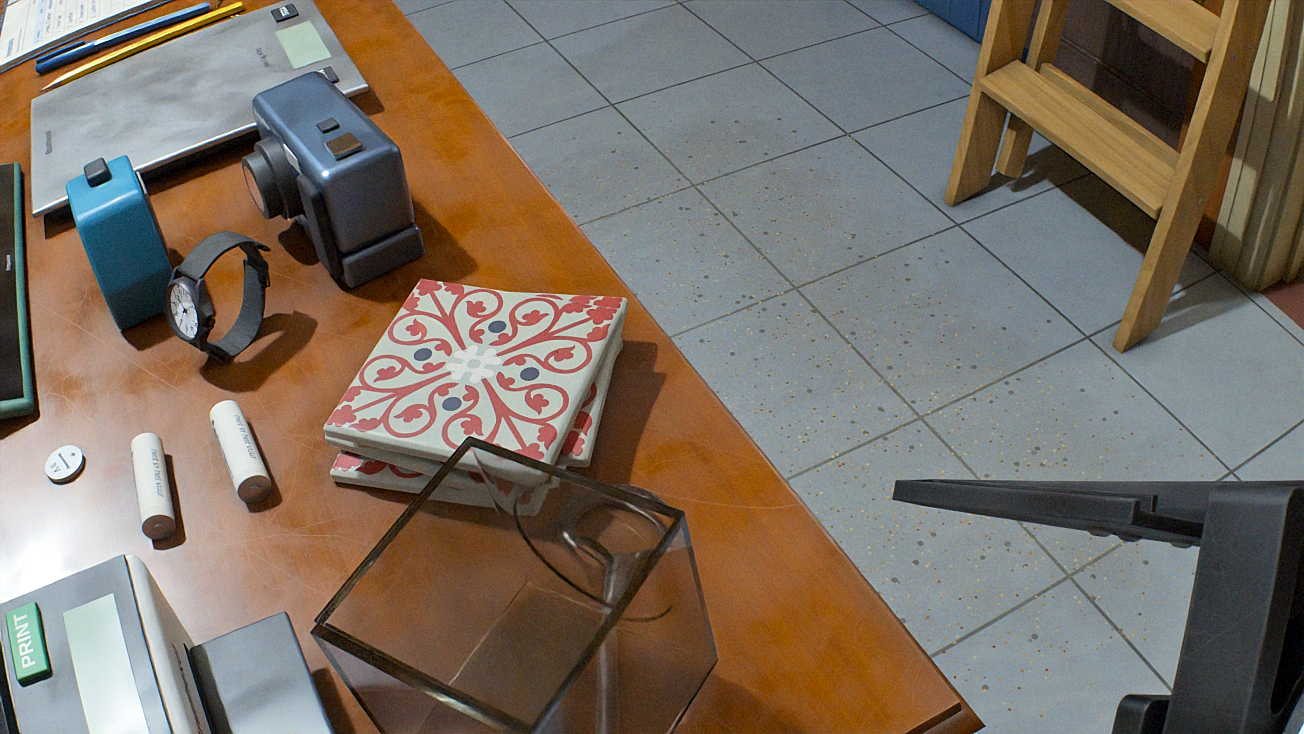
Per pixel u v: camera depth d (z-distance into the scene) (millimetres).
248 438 454
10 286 541
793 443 1495
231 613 405
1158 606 1272
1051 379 1553
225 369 502
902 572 1339
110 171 510
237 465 441
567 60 2245
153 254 506
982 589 1313
